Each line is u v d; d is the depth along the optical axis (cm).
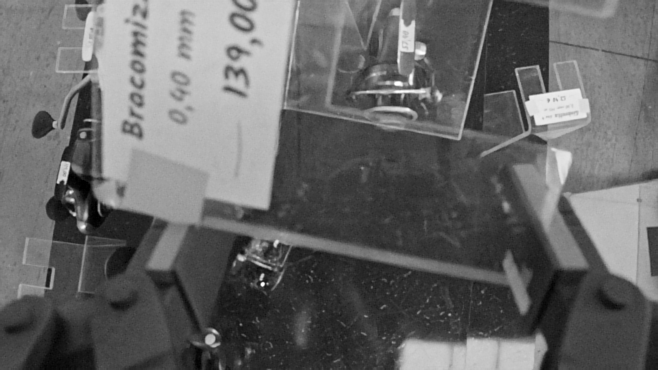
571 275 7.6
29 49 149.1
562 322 7.5
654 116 156.2
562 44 157.9
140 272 7.9
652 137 155.1
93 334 6.8
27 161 144.4
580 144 153.4
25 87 147.4
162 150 8.7
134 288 7.6
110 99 8.5
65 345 7.2
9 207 142.2
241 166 8.6
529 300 8.6
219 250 10.6
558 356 6.0
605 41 158.9
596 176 152.2
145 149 8.8
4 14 150.4
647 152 154.3
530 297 8.7
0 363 6.4
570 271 7.6
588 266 8.0
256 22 7.7
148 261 8.8
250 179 8.7
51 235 141.8
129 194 9.1
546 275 7.9
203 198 8.9
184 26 7.9
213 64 8.1
